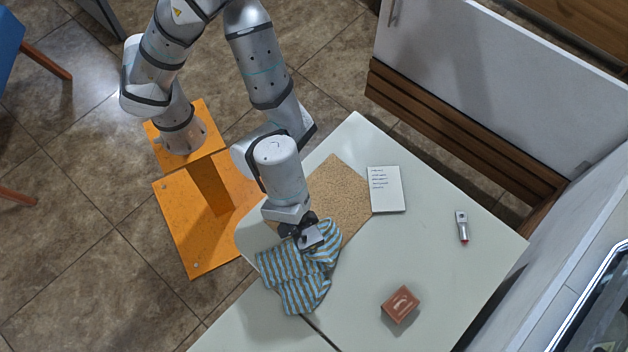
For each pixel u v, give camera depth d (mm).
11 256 2059
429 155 2267
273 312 1215
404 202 1349
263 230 1314
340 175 1384
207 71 2501
